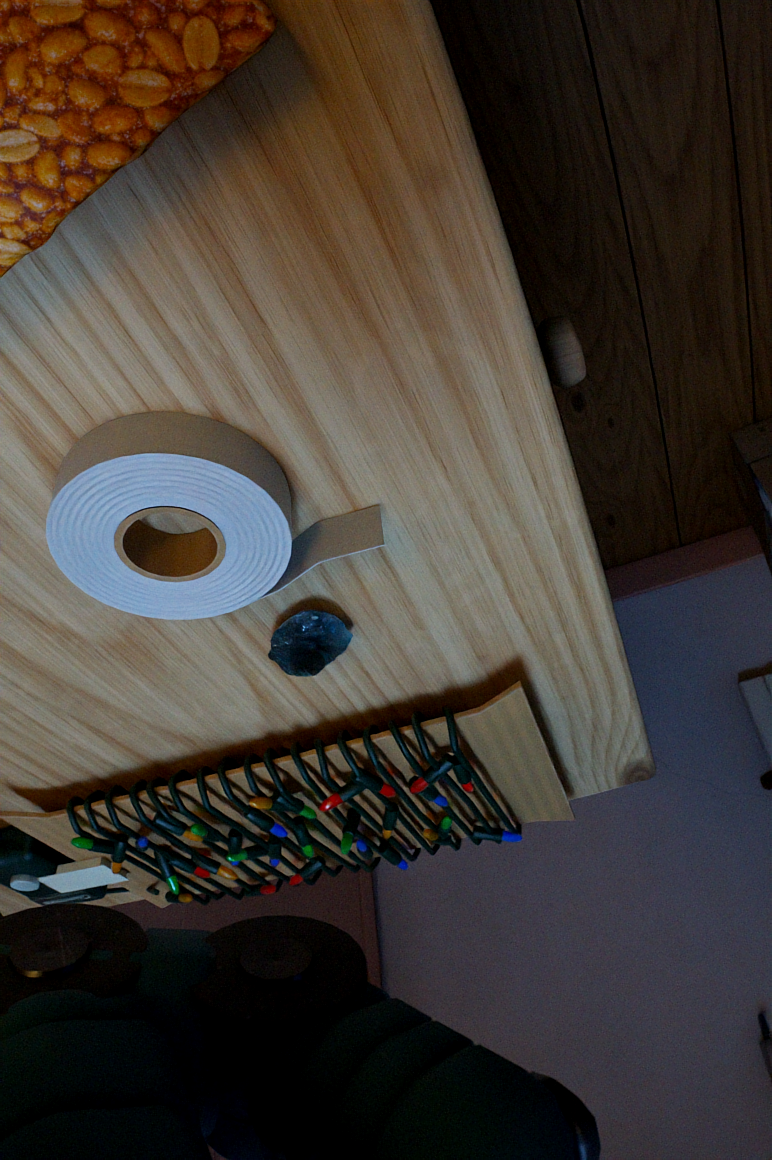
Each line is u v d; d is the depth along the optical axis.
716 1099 0.973
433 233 0.201
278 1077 0.061
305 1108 0.058
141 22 0.145
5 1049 0.056
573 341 0.341
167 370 0.224
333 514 0.273
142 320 0.211
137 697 0.344
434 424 0.248
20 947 0.068
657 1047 1.038
